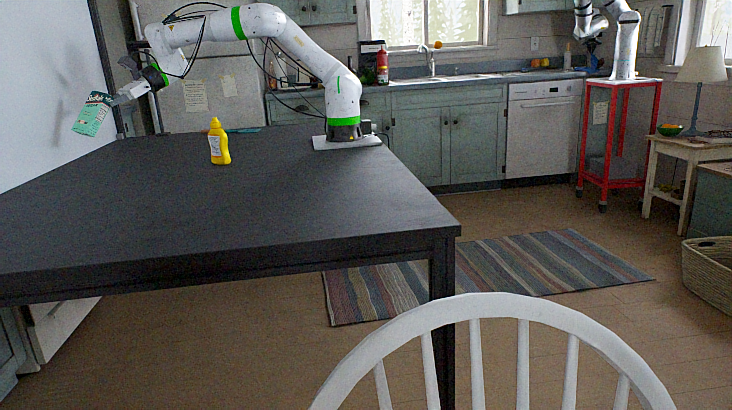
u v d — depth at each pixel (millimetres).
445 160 3674
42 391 1797
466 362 1806
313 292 2409
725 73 2679
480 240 2896
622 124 3380
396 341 511
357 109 1848
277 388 1731
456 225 960
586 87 3307
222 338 2063
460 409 1575
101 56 2263
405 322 514
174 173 1565
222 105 3187
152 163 1744
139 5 2940
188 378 1817
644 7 3338
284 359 1893
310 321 2150
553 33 4075
